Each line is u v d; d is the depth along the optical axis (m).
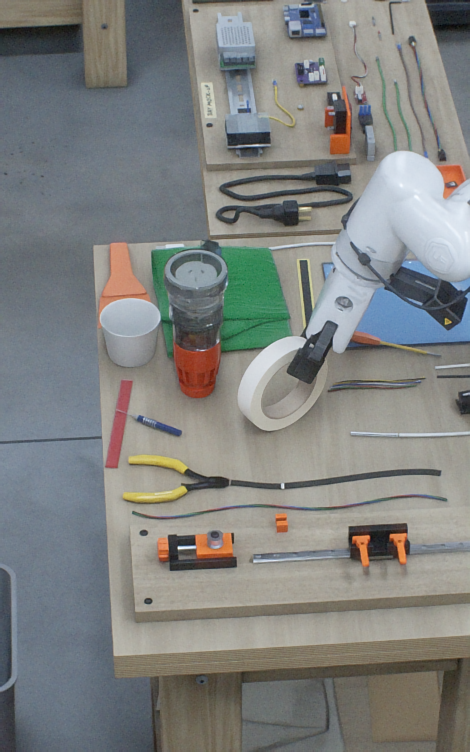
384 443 2.539
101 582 3.582
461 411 2.574
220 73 3.095
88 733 3.342
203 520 2.443
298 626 2.325
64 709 3.377
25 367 3.982
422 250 2.308
